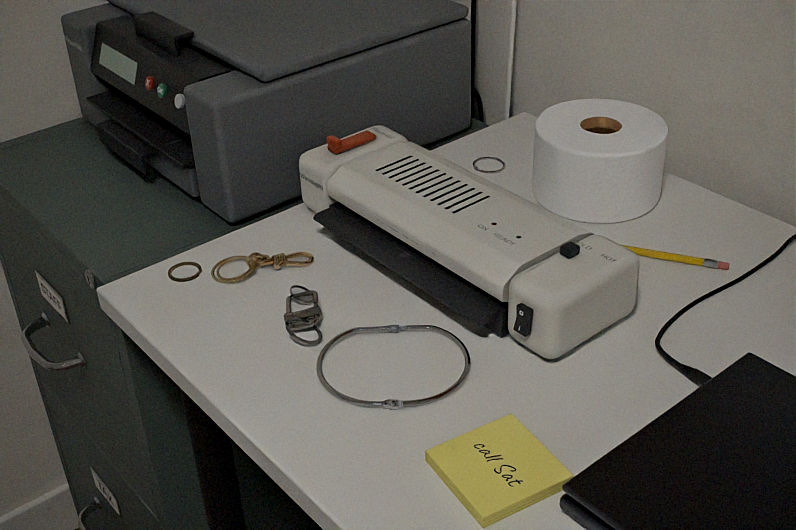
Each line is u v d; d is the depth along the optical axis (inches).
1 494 60.94
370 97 44.50
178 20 46.01
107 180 46.84
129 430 45.12
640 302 34.48
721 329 33.03
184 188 44.42
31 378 58.96
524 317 31.03
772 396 28.74
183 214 43.87
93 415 49.72
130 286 36.38
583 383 30.96
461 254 33.17
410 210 35.28
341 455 28.65
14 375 58.12
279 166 42.75
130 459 47.06
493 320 32.80
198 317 34.61
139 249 41.52
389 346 32.87
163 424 43.67
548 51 47.81
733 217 39.06
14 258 50.53
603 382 30.97
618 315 32.76
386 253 35.52
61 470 63.19
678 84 42.47
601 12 44.32
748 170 41.30
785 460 26.56
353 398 30.42
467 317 32.36
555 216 34.59
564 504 26.22
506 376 31.38
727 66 40.20
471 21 49.79
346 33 43.76
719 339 32.58
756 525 24.71
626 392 30.54
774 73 38.63
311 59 41.74
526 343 31.88
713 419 28.01
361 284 35.99
